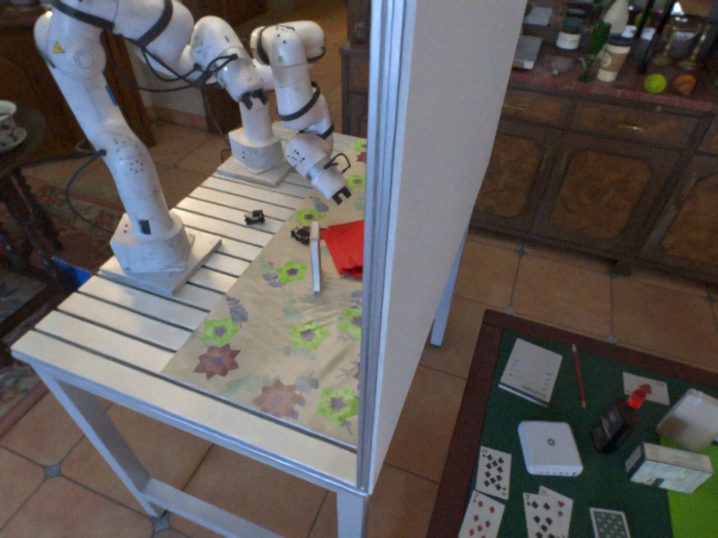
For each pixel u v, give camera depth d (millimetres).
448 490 851
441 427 1731
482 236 2569
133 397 816
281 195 1279
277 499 1532
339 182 1068
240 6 5250
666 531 807
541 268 2386
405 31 260
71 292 2052
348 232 1126
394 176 324
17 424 1707
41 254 1880
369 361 486
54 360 868
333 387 836
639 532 805
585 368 1054
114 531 1453
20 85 2650
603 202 2136
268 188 1303
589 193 2133
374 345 458
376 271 397
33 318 2056
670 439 926
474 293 2245
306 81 986
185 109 3363
